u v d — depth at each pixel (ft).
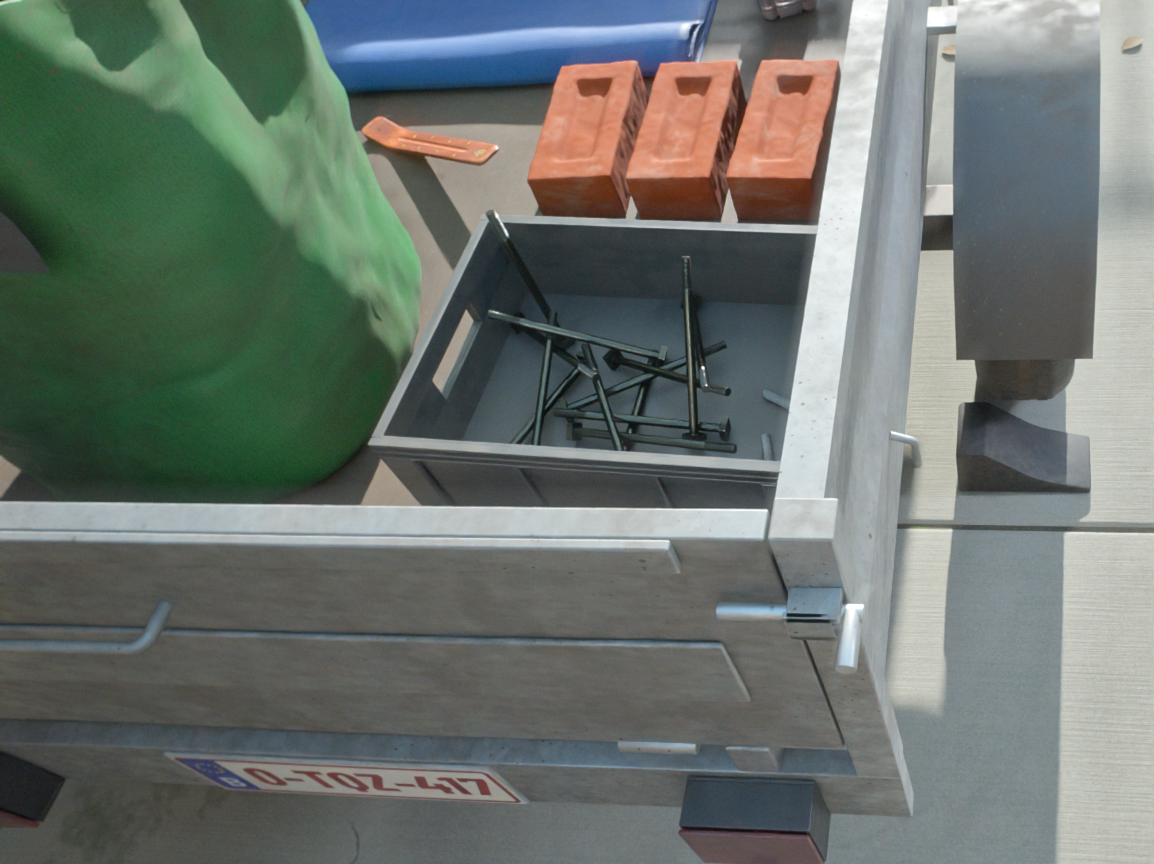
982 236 4.258
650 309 3.991
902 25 3.950
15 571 2.493
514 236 3.854
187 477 3.435
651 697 2.787
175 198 2.840
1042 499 5.408
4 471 3.925
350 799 4.909
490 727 3.120
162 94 2.756
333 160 3.556
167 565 2.406
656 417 3.628
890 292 3.520
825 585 2.236
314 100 3.404
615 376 3.826
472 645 2.592
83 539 2.288
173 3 2.839
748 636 2.487
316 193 3.397
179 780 3.810
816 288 2.477
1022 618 5.059
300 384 3.461
